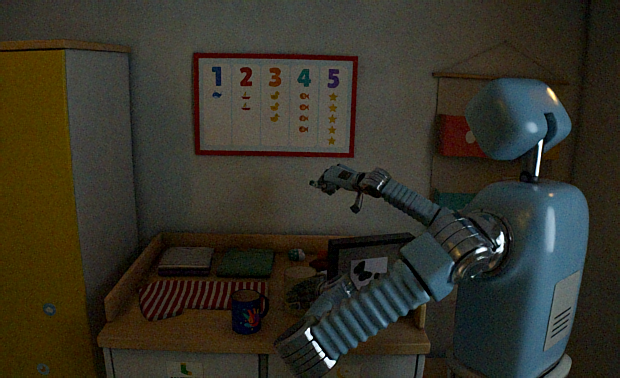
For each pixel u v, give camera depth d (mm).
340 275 1119
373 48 1759
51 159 1284
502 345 848
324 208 1913
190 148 1840
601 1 1647
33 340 1429
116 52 1606
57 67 1221
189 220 1914
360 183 1458
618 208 1579
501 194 843
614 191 1604
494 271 818
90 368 1457
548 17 1737
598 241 1694
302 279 1411
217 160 1855
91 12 1699
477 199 872
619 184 1575
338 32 1742
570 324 917
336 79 1776
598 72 1692
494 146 848
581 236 859
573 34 1754
